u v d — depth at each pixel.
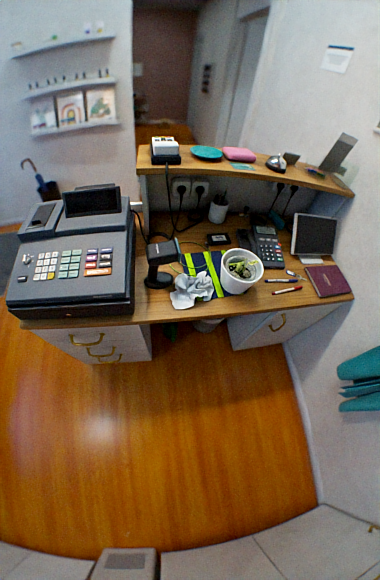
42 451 0.844
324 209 0.859
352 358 0.692
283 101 0.966
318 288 0.726
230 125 2.142
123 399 1.098
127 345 0.856
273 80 0.978
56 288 0.503
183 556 0.534
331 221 0.763
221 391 1.179
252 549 0.519
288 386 1.215
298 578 0.264
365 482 0.525
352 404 0.615
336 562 0.268
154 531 0.682
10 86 0.754
